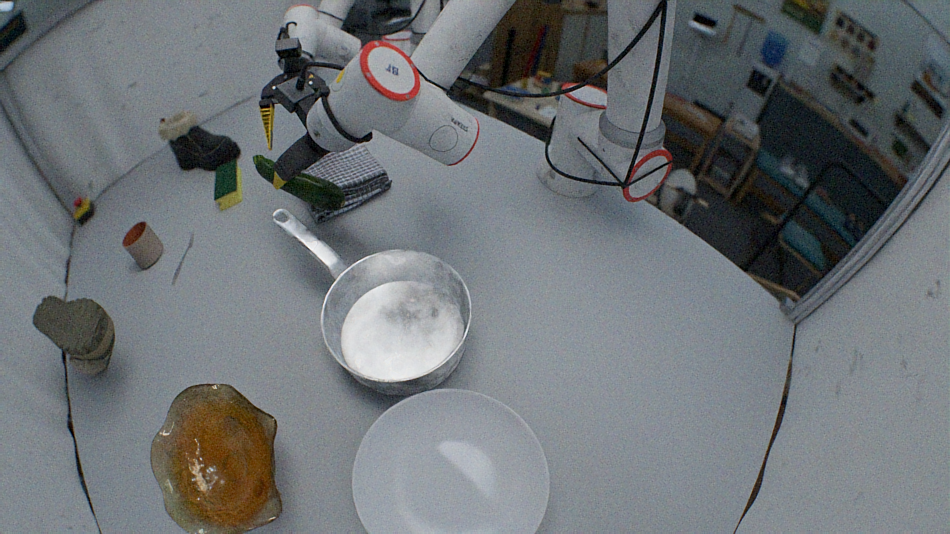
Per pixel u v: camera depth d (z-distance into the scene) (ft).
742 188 6.469
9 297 0.811
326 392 1.436
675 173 5.231
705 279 1.927
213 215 2.106
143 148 2.621
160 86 2.390
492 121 2.904
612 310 1.763
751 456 1.243
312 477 1.202
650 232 2.147
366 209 2.145
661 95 1.287
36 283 1.186
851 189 6.206
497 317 1.715
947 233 0.428
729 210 6.780
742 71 8.409
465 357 1.580
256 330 1.592
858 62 4.452
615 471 1.267
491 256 1.948
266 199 2.203
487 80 7.306
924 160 0.562
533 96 1.474
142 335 1.486
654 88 1.132
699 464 1.254
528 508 1.111
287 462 1.225
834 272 1.365
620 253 2.013
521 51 8.037
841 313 1.220
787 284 5.492
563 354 1.605
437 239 2.008
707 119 6.628
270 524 1.047
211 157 2.344
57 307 0.970
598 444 1.343
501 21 6.785
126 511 0.874
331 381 1.470
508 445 1.295
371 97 0.990
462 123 1.288
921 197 0.636
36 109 1.143
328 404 1.404
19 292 0.931
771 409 1.386
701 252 2.071
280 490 1.146
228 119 3.085
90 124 1.866
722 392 1.470
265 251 1.911
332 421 1.359
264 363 1.489
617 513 1.153
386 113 1.091
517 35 7.490
